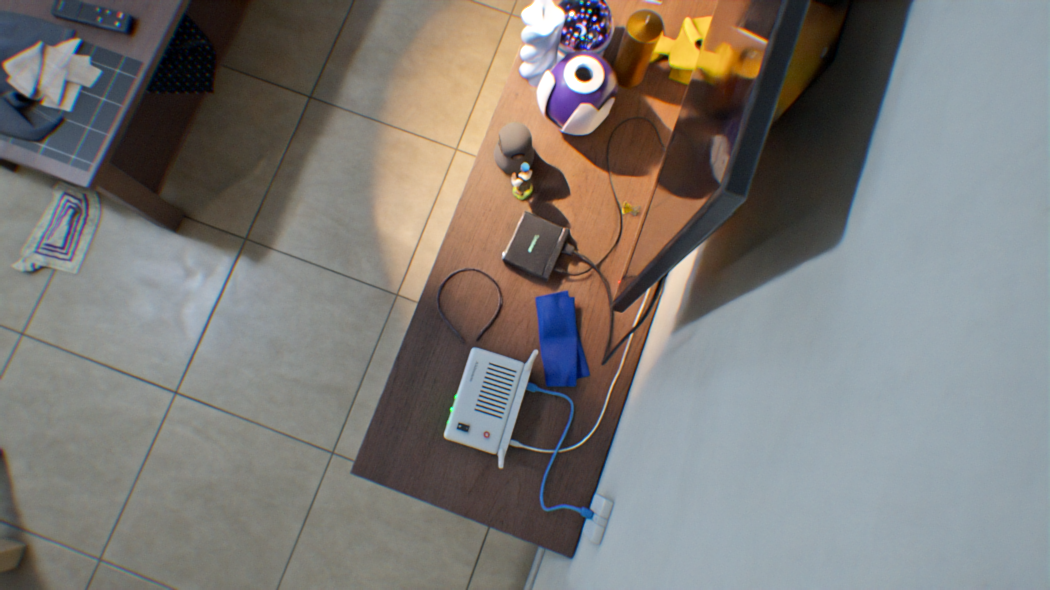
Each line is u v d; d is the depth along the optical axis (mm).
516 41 2092
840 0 856
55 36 1587
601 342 1379
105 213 1983
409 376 1363
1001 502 306
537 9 1285
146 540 1827
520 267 1380
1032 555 280
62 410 1884
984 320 363
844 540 418
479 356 1335
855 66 721
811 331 582
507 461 1336
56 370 1903
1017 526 293
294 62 2072
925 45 565
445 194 2004
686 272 1227
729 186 561
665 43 1472
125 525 1833
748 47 685
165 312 1934
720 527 625
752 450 616
